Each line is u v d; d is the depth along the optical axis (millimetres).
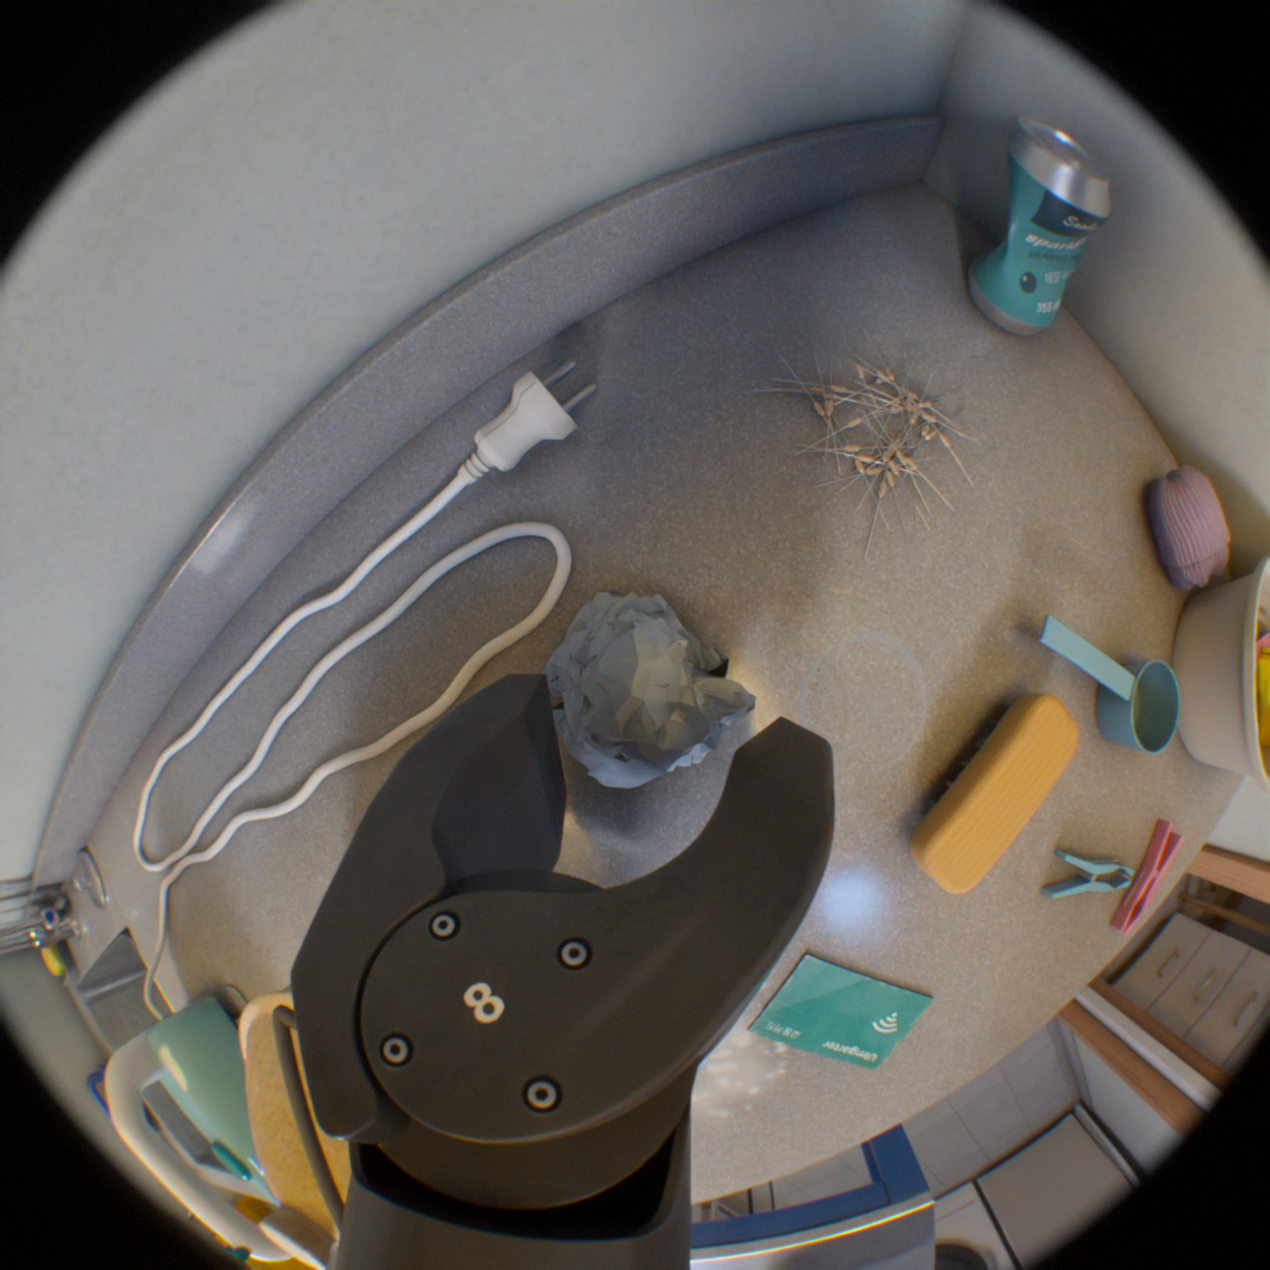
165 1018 172
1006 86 94
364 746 221
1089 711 178
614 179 157
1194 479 136
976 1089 845
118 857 252
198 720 233
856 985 182
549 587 209
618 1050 51
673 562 209
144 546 160
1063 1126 690
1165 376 151
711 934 66
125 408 104
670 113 130
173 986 236
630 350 220
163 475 142
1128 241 114
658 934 66
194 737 238
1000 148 138
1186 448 163
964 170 175
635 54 94
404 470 230
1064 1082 780
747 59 106
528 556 217
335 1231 55
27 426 68
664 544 210
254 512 191
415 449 230
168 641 206
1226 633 126
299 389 166
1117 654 177
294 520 218
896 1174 208
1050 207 107
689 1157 52
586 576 213
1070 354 189
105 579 150
